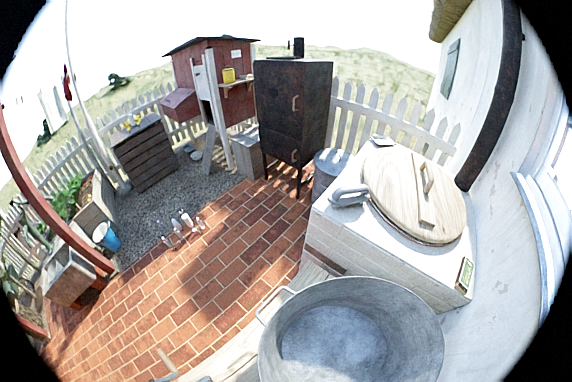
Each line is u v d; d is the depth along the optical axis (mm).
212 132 1637
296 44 905
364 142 1261
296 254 1182
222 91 1333
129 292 838
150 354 528
